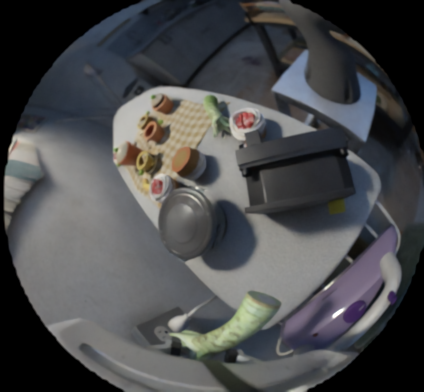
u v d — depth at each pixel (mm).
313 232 216
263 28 561
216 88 1463
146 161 376
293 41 824
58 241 228
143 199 426
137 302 268
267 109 272
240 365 60
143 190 429
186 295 375
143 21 770
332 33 199
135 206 624
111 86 1344
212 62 1566
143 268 374
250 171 184
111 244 367
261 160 175
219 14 927
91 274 244
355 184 183
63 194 353
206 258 306
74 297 163
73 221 318
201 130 346
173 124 398
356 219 178
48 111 715
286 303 217
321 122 929
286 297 220
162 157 402
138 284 316
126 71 1336
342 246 186
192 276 462
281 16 351
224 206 299
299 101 410
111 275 284
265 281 244
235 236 282
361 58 472
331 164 143
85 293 193
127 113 595
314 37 152
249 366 57
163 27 877
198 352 88
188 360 62
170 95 435
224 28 1196
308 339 137
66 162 490
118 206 541
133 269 348
